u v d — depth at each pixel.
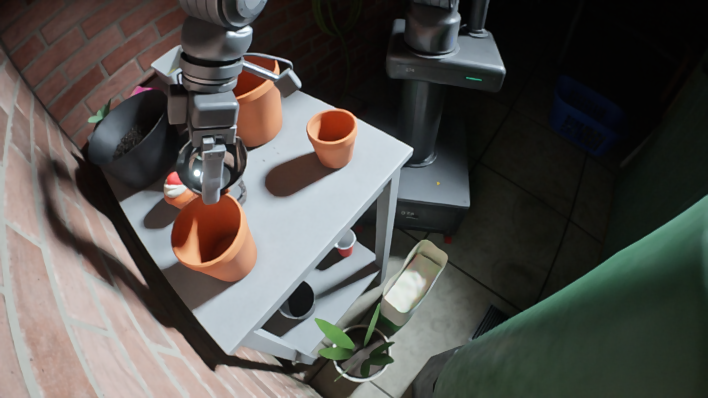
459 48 0.755
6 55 0.359
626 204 1.150
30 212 0.238
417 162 1.187
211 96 0.270
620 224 1.133
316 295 1.058
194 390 0.321
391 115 1.354
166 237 0.521
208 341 0.562
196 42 0.236
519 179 1.500
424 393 0.846
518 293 1.195
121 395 0.185
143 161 0.525
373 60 1.904
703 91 0.582
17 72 0.418
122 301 0.353
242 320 0.439
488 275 1.252
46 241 0.246
